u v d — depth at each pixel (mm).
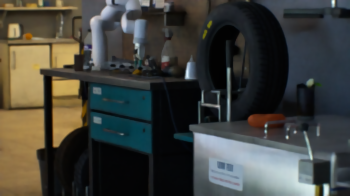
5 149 8403
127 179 5402
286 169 3217
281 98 4226
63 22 12849
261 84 4116
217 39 4601
